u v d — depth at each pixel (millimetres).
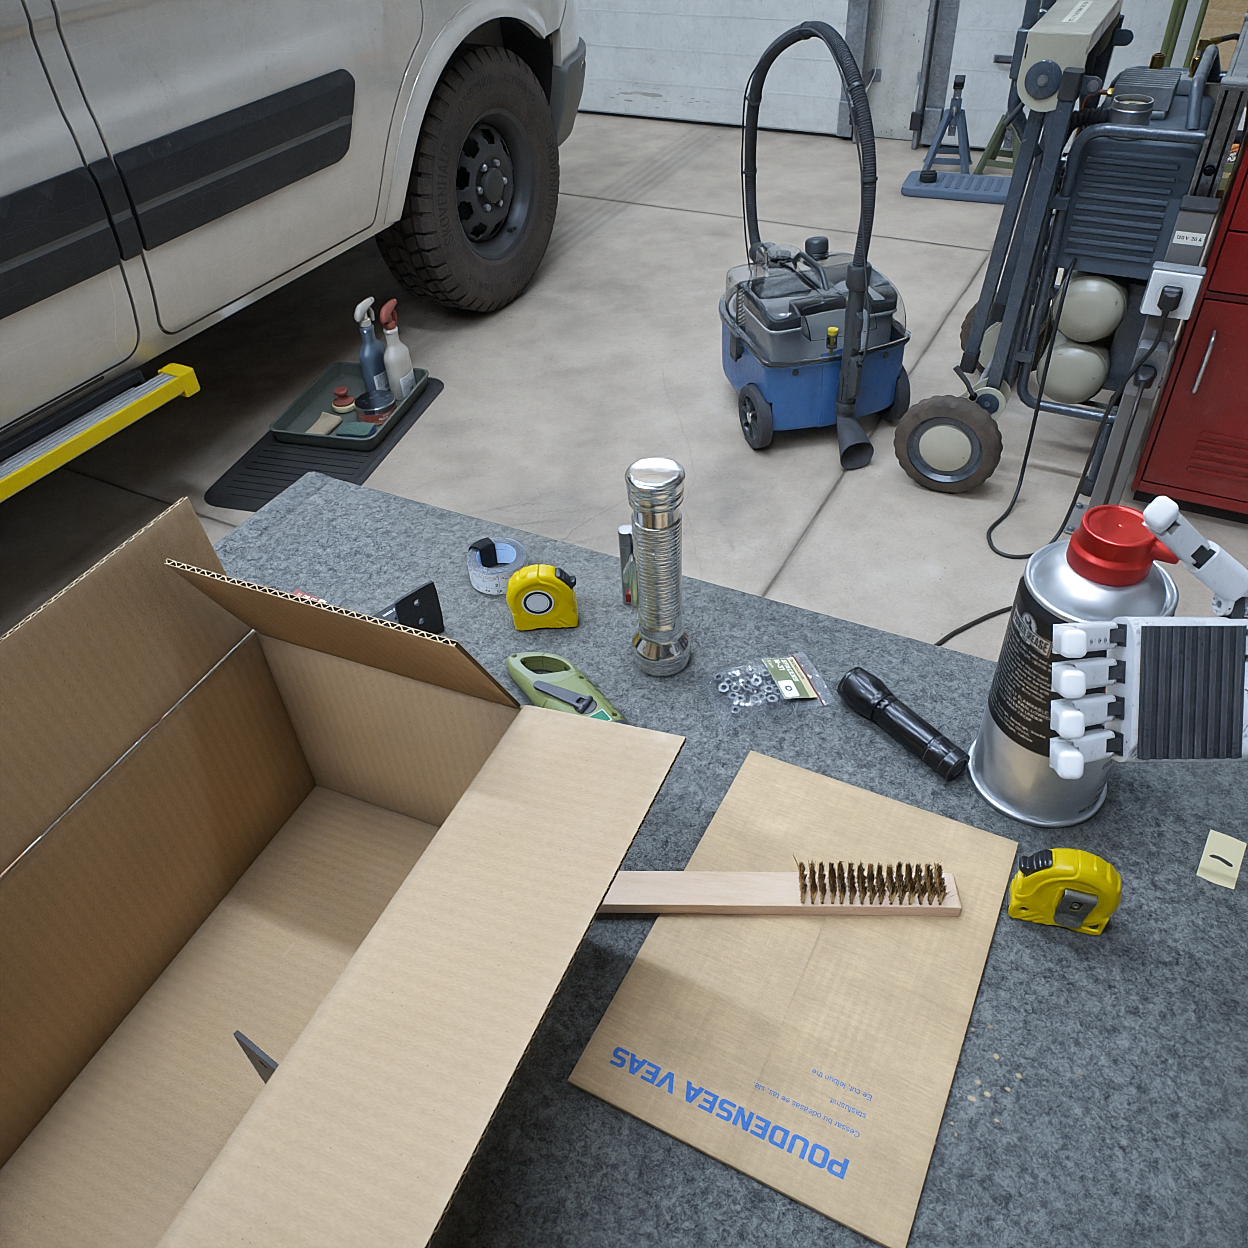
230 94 2174
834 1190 565
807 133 4611
